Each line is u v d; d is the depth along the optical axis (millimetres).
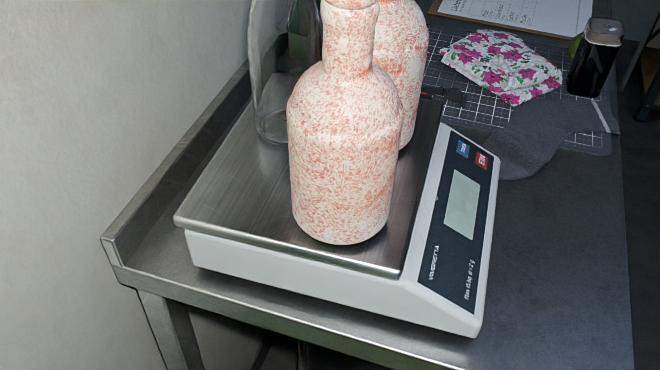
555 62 1012
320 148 468
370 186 501
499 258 693
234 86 859
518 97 905
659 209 1937
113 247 645
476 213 675
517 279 670
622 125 2271
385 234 575
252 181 627
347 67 444
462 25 1109
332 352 1153
